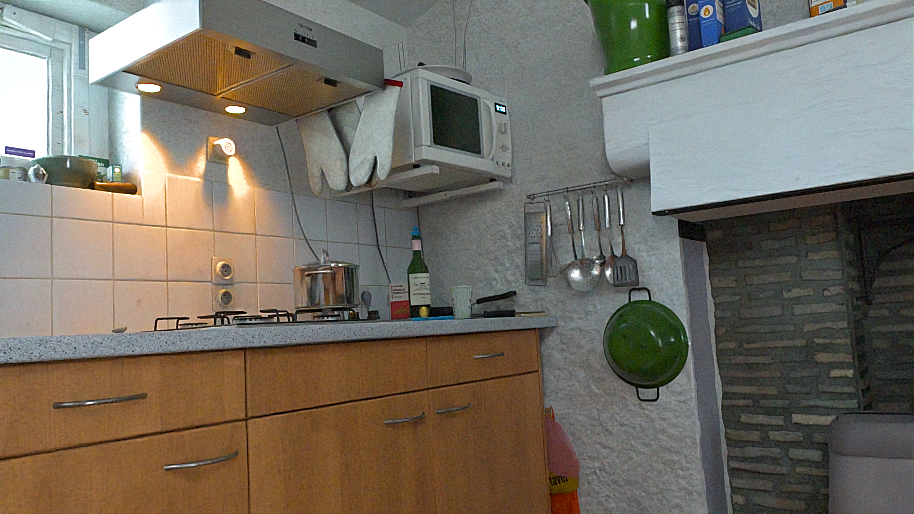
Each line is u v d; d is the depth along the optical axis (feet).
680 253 7.425
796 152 6.123
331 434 5.382
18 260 5.507
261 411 4.892
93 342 3.909
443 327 6.451
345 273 6.014
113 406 4.074
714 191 6.479
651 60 6.898
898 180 5.751
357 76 6.442
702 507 7.156
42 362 3.857
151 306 6.348
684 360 7.293
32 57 6.448
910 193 7.664
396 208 9.257
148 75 6.075
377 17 9.363
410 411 6.137
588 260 7.776
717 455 7.658
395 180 7.701
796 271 7.463
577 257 8.114
